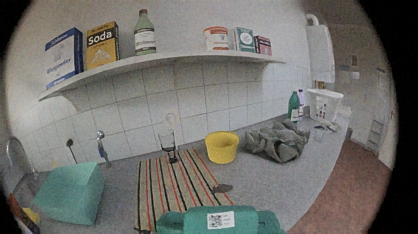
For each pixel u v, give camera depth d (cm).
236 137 54.4
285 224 20.1
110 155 57.4
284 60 55.8
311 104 75.1
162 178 45.4
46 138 38.0
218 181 41.3
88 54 31.7
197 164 52.0
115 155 58.4
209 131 73.5
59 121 41.0
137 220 27.4
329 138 47.2
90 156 53.0
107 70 32.7
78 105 44.3
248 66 69.8
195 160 54.8
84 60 39.8
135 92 53.9
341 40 94.3
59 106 39.3
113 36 33.1
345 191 58.0
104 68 31.5
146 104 57.3
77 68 32.2
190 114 66.5
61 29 26.0
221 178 43.0
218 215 8.2
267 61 59.0
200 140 72.8
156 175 47.2
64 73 28.2
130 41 45.9
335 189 72.5
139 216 28.9
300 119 77.5
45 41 22.1
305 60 93.1
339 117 68.3
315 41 78.0
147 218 28.4
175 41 53.0
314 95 68.8
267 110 86.3
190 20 51.4
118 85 50.0
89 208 23.7
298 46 83.6
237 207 8.9
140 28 36.3
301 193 26.9
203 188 39.1
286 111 97.0
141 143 61.8
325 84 134.8
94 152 53.5
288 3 65.3
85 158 52.0
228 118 75.5
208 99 67.4
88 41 29.8
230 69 66.5
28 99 25.5
